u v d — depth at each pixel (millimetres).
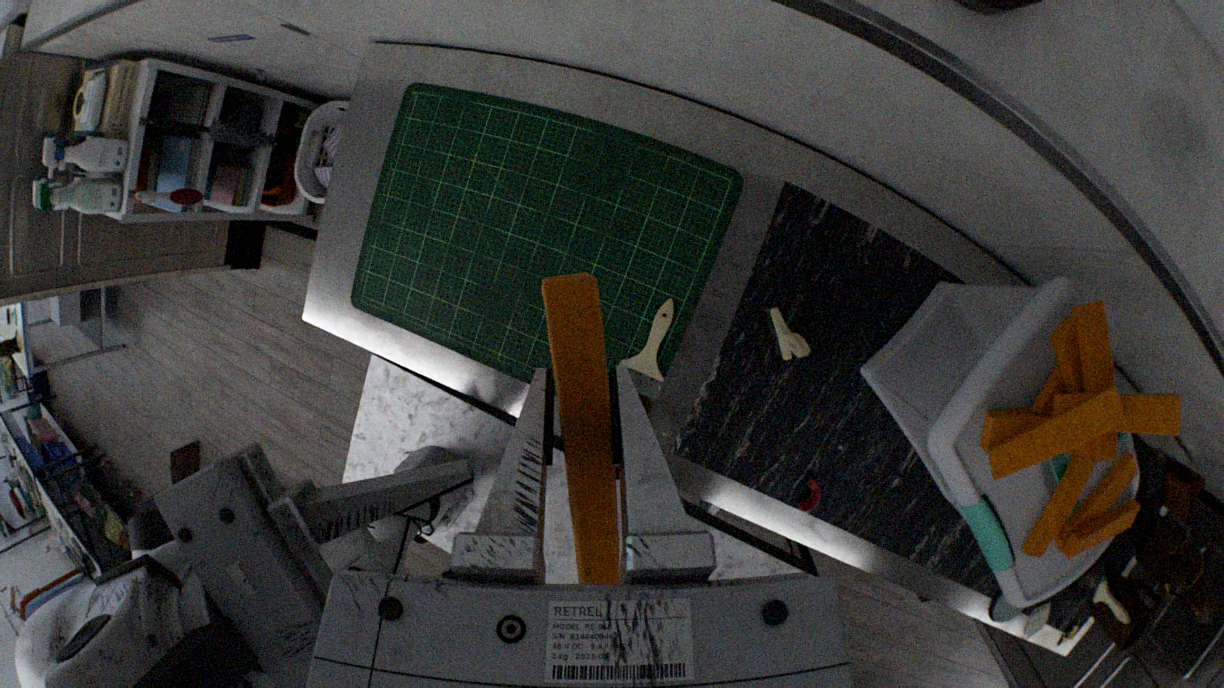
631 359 695
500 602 101
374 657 96
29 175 942
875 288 531
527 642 94
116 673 110
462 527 1028
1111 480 201
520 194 697
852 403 589
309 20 620
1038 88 142
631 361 695
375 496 161
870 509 611
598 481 154
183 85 1128
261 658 158
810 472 642
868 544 625
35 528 3201
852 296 550
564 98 627
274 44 804
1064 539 242
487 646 95
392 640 99
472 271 763
